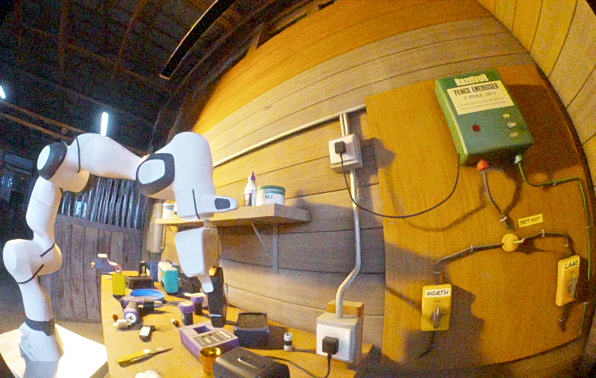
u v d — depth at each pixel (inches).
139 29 88.72
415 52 22.26
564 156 7.58
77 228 45.15
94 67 97.49
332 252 23.93
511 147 10.92
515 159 11.19
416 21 22.57
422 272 16.56
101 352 10.25
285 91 37.23
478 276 12.82
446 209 16.61
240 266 33.12
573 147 6.47
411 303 16.23
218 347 13.78
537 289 7.76
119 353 8.72
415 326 15.10
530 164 10.96
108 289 22.73
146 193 11.94
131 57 126.63
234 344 15.34
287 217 22.47
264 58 47.56
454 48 18.33
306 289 24.64
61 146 9.16
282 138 34.14
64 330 8.63
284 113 35.58
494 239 12.69
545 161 9.57
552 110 8.49
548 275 7.24
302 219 25.07
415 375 13.09
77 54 79.22
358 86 27.23
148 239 64.87
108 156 12.29
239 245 34.43
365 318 19.14
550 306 5.77
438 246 16.28
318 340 14.21
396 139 21.51
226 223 31.59
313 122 29.51
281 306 26.16
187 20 88.64
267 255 29.98
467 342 10.99
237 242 34.94
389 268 18.75
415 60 22.13
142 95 173.93
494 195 13.53
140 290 26.35
